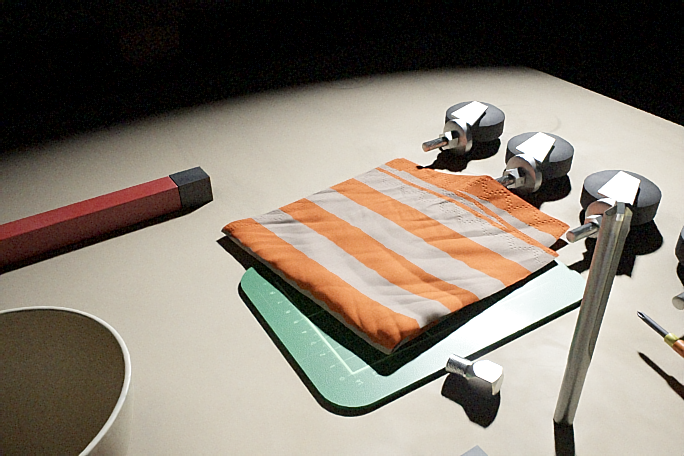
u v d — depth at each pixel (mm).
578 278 379
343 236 414
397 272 381
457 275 376
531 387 313
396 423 296
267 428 296
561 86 644
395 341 323
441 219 428
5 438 272
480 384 304
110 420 213
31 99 2631
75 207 427
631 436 288
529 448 283
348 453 283
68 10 940
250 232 418
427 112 596
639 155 515
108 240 428
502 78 666
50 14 930
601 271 242
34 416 277
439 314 339
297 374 323
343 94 638
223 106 618
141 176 503
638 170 494
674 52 2949
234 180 494
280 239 412
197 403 309
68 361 271
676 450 281
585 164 504
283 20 3433
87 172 510
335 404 304
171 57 748
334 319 353
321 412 303
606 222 232
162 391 316
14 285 389
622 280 381
